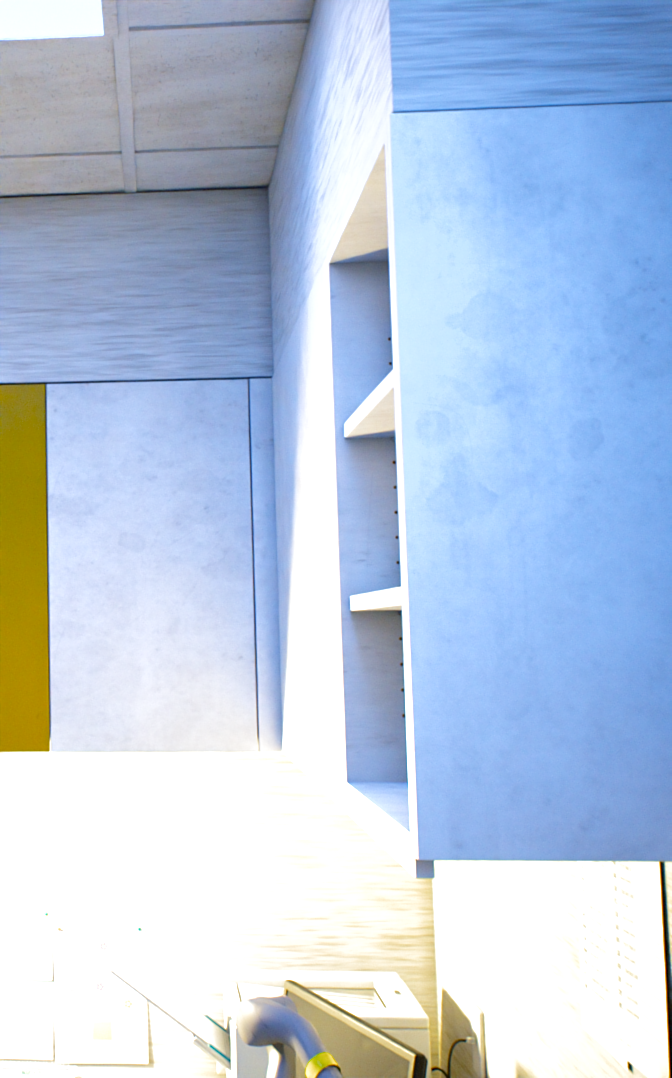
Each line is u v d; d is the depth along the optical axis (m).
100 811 3.387
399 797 1.804
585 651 1.450
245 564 3.065
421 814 1.448
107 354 3.143
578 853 1.430
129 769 3.391
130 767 3.391
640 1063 1.860
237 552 3.069
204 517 3.083
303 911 3.322
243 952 3.324
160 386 3.121
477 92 1.522
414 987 3.282
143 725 3.049
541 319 1.488
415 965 3.287
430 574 1.471
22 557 3.110
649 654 1.444
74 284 3.166
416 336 1.498
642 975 1.849
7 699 3.081
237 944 3.327
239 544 3.070
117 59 2.436
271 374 3.106
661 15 1.513
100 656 3.073
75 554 3.100
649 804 1.429
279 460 2.946
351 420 1.958
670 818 1.426
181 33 2.333
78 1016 3.341
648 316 1.478
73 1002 3.346
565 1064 2.232
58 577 3.098
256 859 3.343
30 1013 3.352
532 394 1.481
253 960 3.321
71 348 3.151
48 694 3.075
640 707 1.439
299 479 2.547
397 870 3.312
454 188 1.510
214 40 2.379
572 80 1.515
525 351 1.486
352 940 3.305
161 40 2.377
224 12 2.272
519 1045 2.520
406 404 1.491
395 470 2.029
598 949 2.045
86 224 3.177
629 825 1.429
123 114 2.694
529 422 1.478
